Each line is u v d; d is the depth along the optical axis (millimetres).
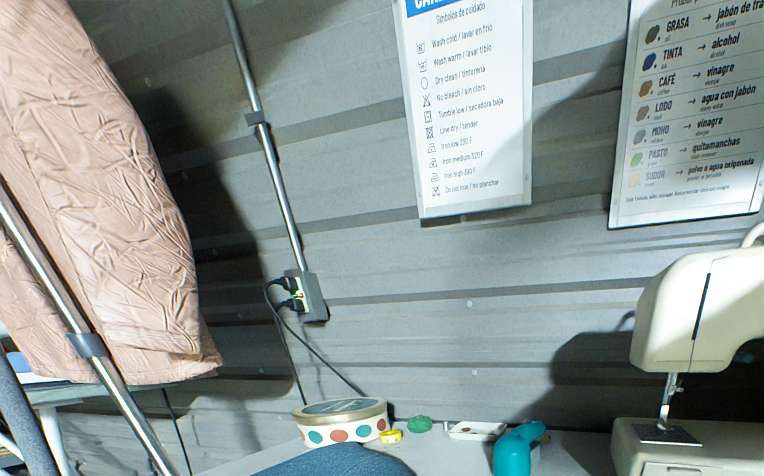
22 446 419
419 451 542
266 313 757
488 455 516
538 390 645
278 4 479
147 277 408
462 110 471
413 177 532
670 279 274
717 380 563
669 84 404
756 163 416
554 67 434
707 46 382
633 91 415
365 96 499
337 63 489
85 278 371
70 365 525
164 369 509
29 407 425
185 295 444
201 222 674
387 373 744
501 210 535
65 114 340
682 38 384
